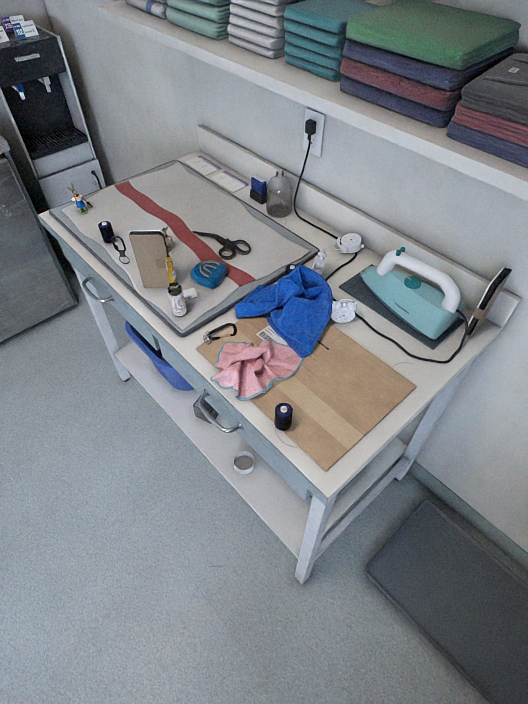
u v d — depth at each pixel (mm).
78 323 2327
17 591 1520
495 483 1446
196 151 1663
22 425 1935
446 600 1476
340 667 1387
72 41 2011
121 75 1848
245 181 1526
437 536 1607
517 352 1120
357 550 1610
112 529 1654
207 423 1691
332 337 1062
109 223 1242
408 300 1060
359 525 1667
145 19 1098
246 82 1330
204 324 1087
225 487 1759
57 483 1767
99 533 1644
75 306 2408
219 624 1460
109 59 1852
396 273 1096
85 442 1884
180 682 1362
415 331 1072
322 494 820
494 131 638
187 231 1318
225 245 1258
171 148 1858
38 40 1801
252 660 1398
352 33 727
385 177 1138
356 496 1511
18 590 1522
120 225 1336
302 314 1072
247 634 1443
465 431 1422
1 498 1727
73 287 2505
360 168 1182
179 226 1334
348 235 1276
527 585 1498
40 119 2079
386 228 1201
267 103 1311
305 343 1022
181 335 1059
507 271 981
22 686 1354
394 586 1502
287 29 852
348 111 765
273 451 896
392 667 1388
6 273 2001
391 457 1604
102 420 1953
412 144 708
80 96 2258
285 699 1336
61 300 2283
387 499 1731
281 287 1093
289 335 1041
